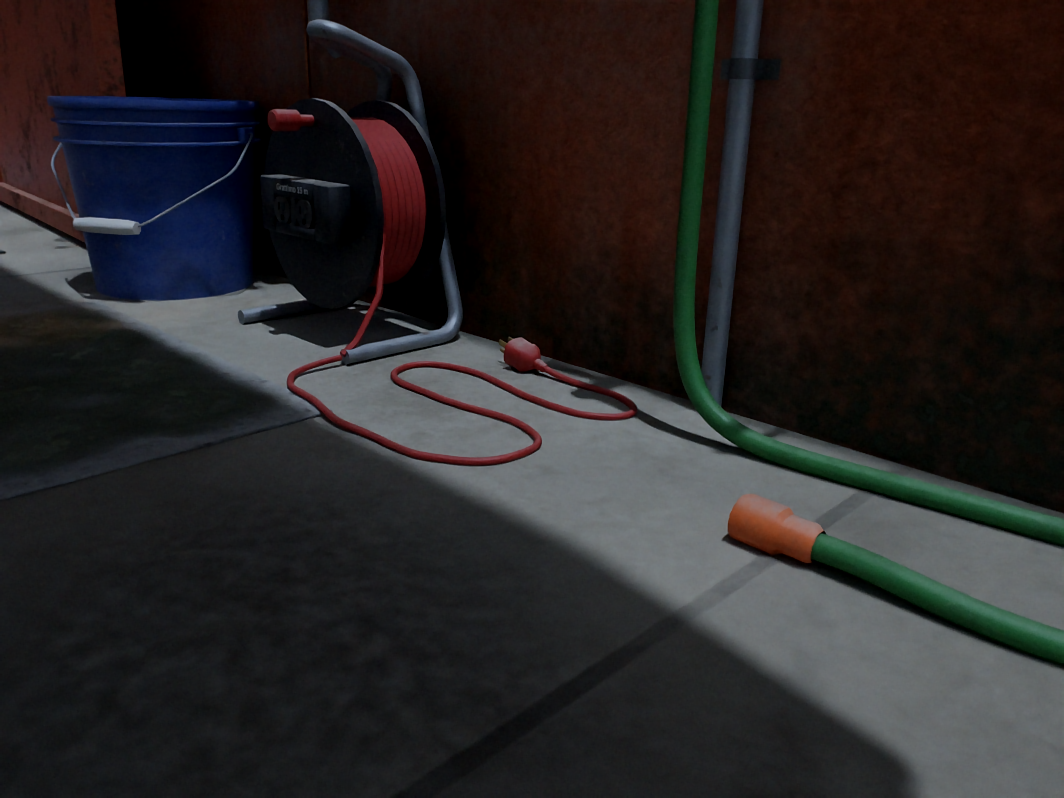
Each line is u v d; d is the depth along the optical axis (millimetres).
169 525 574
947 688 436
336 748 385
